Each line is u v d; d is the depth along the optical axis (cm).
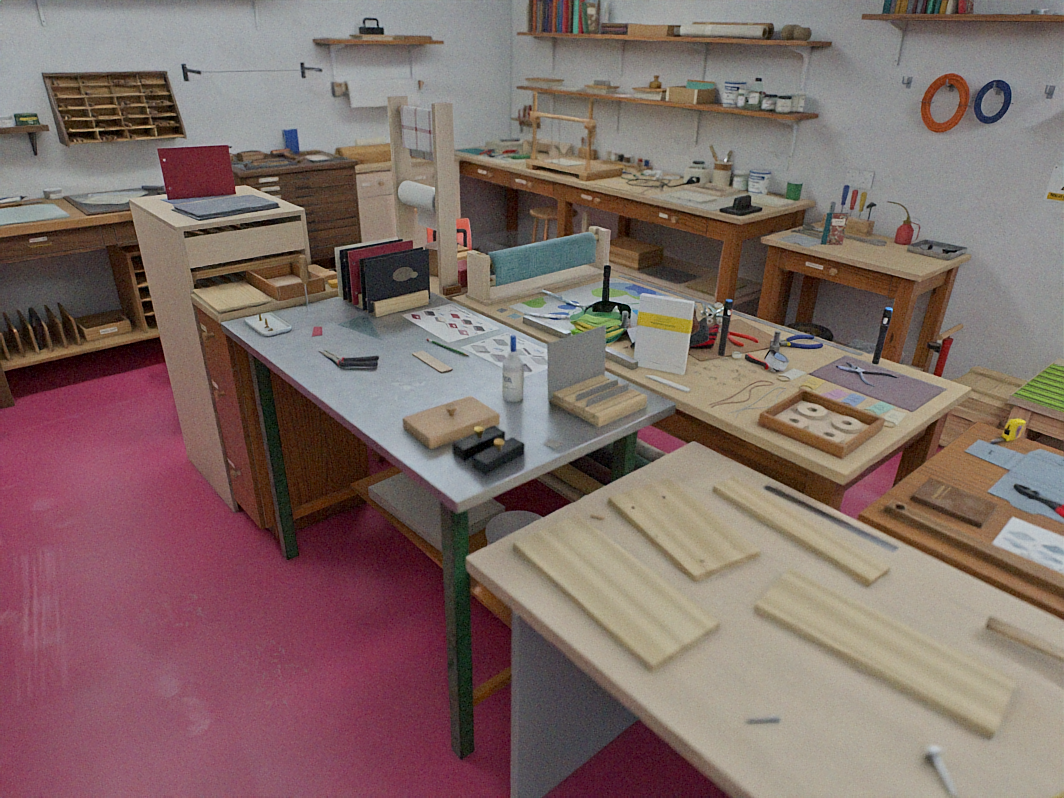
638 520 157.5
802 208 393.5
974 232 346.3
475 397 185.2
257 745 195.0
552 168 453.7
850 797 103.4
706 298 404.7
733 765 107.5
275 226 256.6
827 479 169.7
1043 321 335.4
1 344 362.3
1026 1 306.6
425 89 510.3
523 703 161.9
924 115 343.0
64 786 183.5
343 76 469.2
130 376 393.3
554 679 167.0
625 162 484.9
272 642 227.4
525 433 169.4
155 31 393.7
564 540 150.8
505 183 490.7
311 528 278.9
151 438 335.9
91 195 385.8
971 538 154.0
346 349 210.6
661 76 452.4
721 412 187.2
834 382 204.6
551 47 510.2
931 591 142.0
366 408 178.7
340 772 188.5
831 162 388.1
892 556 151.3
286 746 195.0
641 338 208.2
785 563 148.5
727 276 378.2
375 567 259.7
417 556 265.5
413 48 488.6
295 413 258.0
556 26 478.6
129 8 382.6
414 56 496.2
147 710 204.1
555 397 181.7
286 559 262.5
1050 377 312.6
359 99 481.6
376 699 209.1
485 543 241.2
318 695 209.9
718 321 241.4
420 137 250.0
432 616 238.8
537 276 268.5
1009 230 335.2
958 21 326.8
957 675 121.2
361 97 468.6
